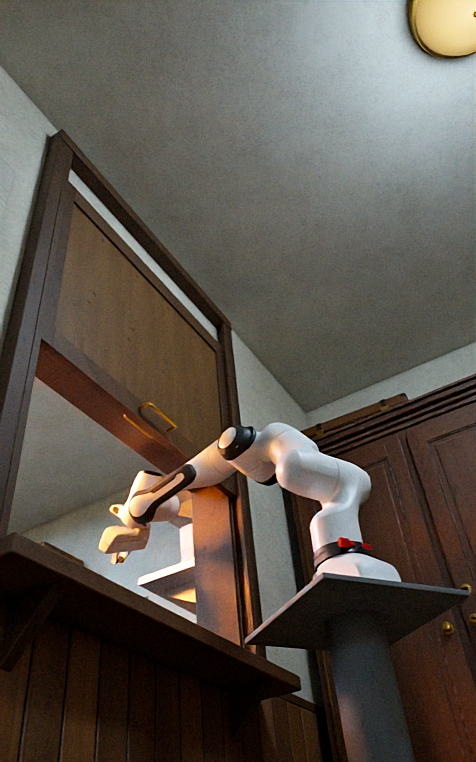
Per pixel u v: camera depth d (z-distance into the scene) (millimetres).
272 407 3068
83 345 1764
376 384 3387
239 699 1705
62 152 2077
